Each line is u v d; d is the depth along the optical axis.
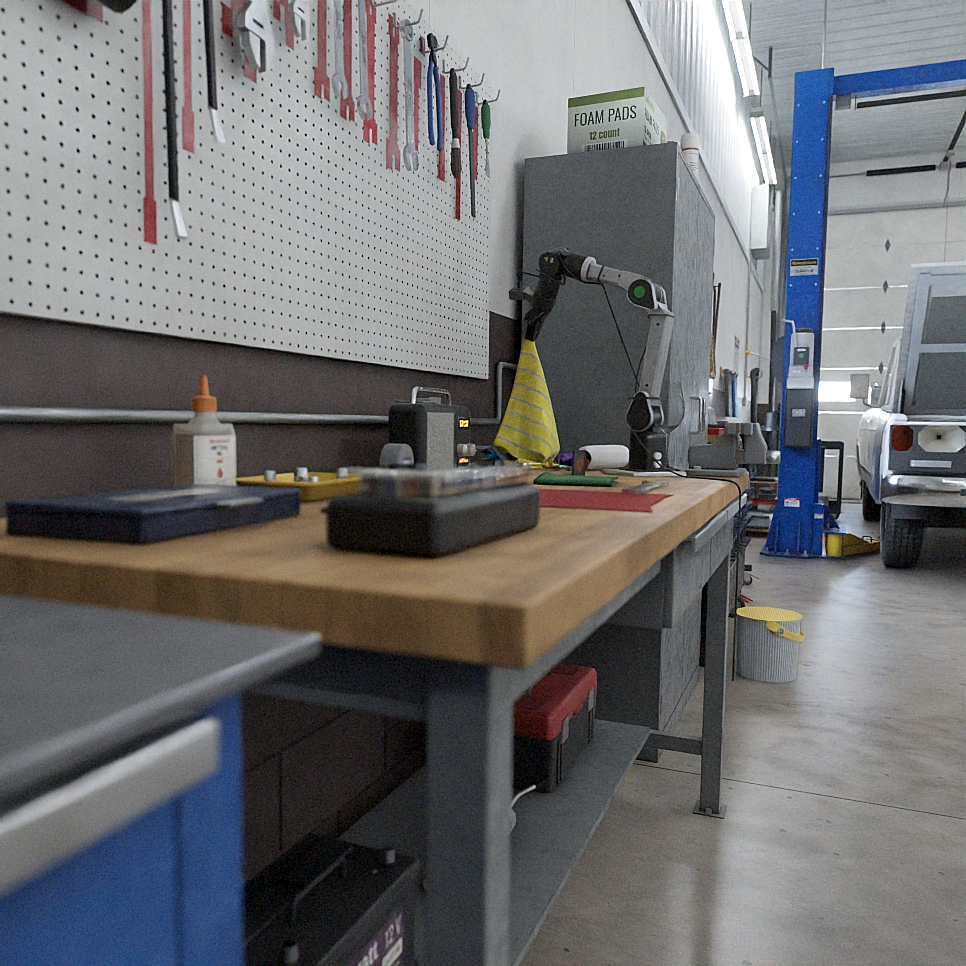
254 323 1.409
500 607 0.556
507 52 2.469
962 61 6.034
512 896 1.434
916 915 1.757
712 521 1.475
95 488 1.137
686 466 2.804
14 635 0.455
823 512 6.466
